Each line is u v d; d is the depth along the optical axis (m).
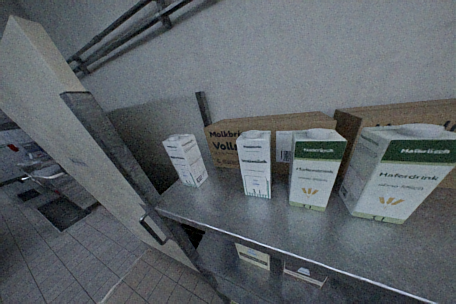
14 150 4.334
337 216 0.249
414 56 0.314
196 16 0.439
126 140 1.085
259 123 0.365
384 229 0.216
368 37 0.325
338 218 0.245
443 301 0.142
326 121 0.283
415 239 0.197
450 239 0.191
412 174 0.173
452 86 0.316
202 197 0.359
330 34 0.346
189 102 0.637
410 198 0.189
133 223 0.979
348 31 0.332
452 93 0.321
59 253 1.641
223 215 0.292
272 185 0.361
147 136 0.934
